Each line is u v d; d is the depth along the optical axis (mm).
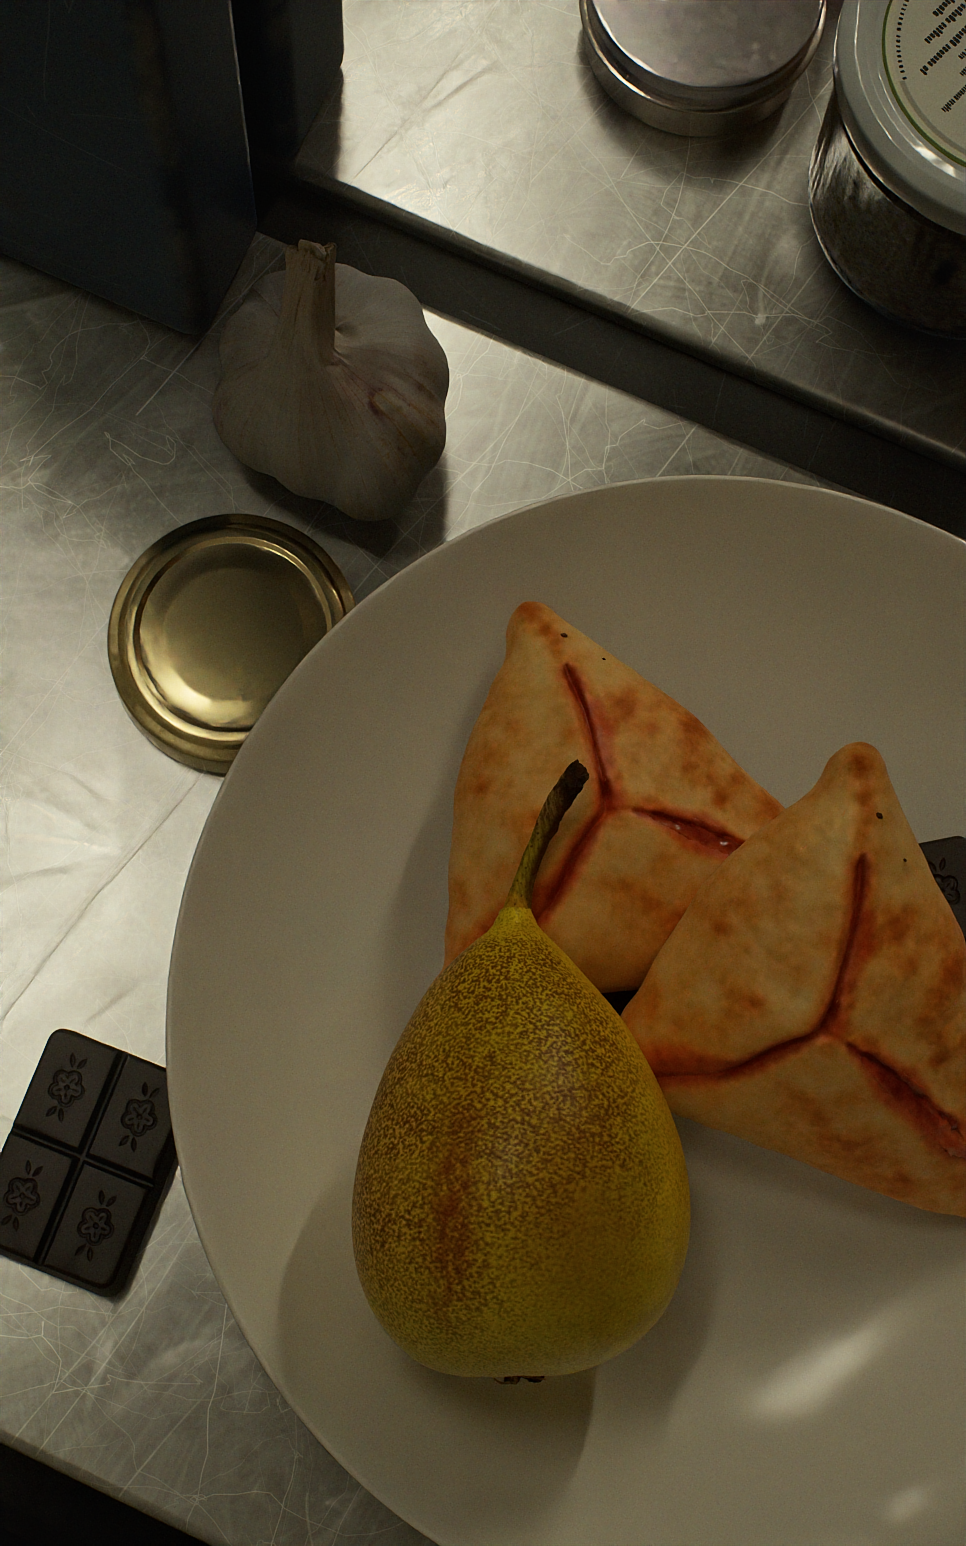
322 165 558
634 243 556
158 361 541
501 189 558
